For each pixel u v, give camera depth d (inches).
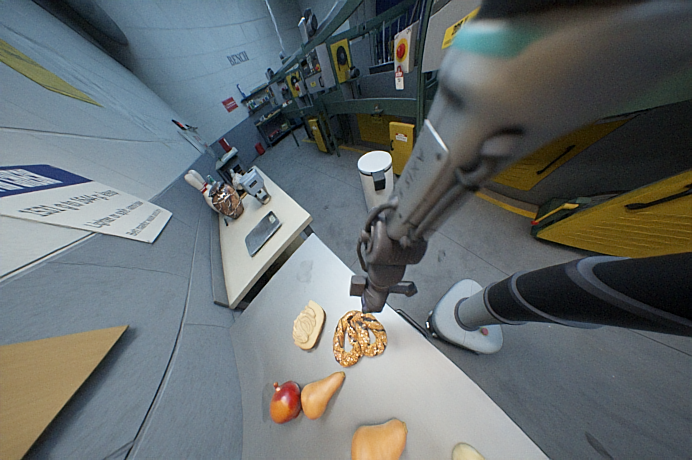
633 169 34.23
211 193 28.72
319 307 15.81
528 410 25.65
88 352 9.82
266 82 145.30
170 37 103.49
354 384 11.83
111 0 93.56
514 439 8.16
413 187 3.72
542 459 7.86
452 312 30.42
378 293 7.97
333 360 13.49
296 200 89.58
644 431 24.12
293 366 13.95
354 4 34.95
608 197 33.93
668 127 30.68
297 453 10.13
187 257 20.30
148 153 32.67
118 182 20.99
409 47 30.23
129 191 20.93
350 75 71.86
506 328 31.53
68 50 49.69
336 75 70.54
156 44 101.81
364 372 12.22
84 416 9.02
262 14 123.88
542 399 25.95
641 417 24.60
